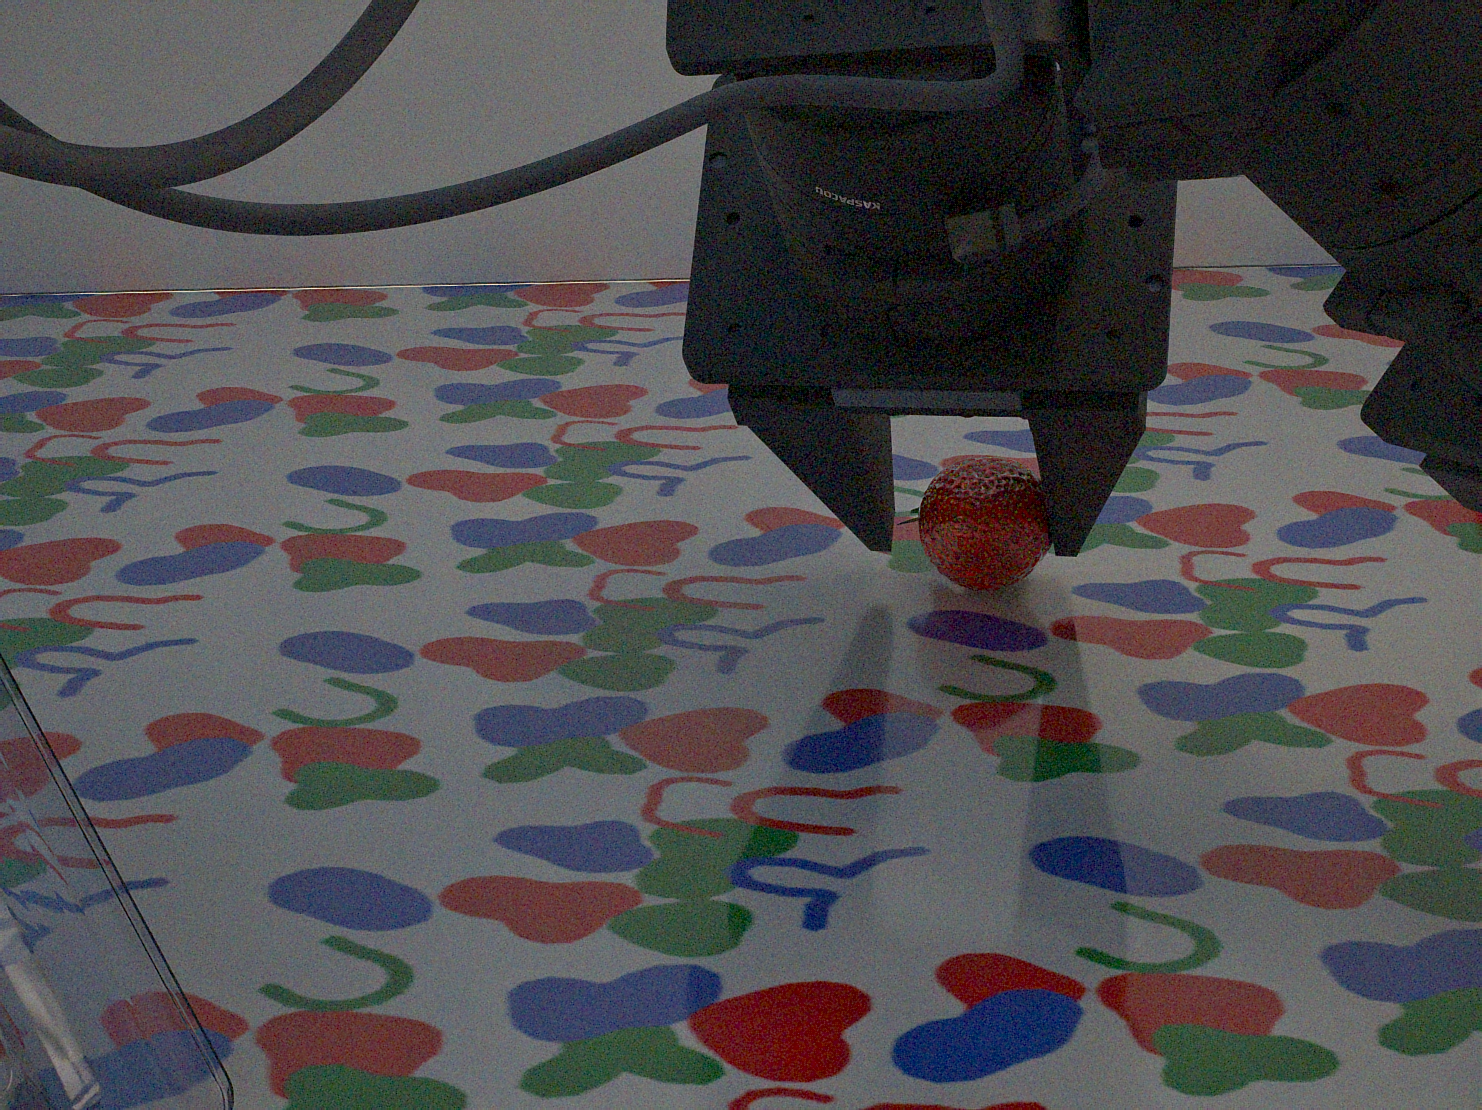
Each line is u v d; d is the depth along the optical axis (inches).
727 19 24.66
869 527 31.43
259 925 24.03
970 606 31.17
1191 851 25.41
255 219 19.45
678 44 24.65
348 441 36.75
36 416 37.75
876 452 30.80
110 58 42.95
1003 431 37.21
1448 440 23.21
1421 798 26.48
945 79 24.40
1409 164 20.59
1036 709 28.46
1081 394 28.17
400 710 28.40
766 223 28.56
